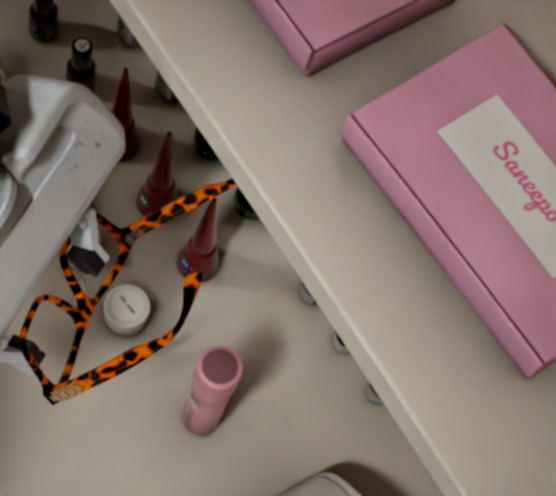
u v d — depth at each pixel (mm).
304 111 595
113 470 998
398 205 572
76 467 998
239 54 602
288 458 1005
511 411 559
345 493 914
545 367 565
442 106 571
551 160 566
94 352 1024
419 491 1001
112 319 1008
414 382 561
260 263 1049
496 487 549
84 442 1003
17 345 820
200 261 1015
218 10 609
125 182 1064
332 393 1021
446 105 571
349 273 574
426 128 567
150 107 1084
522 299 547
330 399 1019
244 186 597
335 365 1027
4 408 1009
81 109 773
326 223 580
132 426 1008
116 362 759
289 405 1017
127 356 753
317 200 583
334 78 601
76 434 1005
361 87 600
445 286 574
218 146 600
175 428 1009
